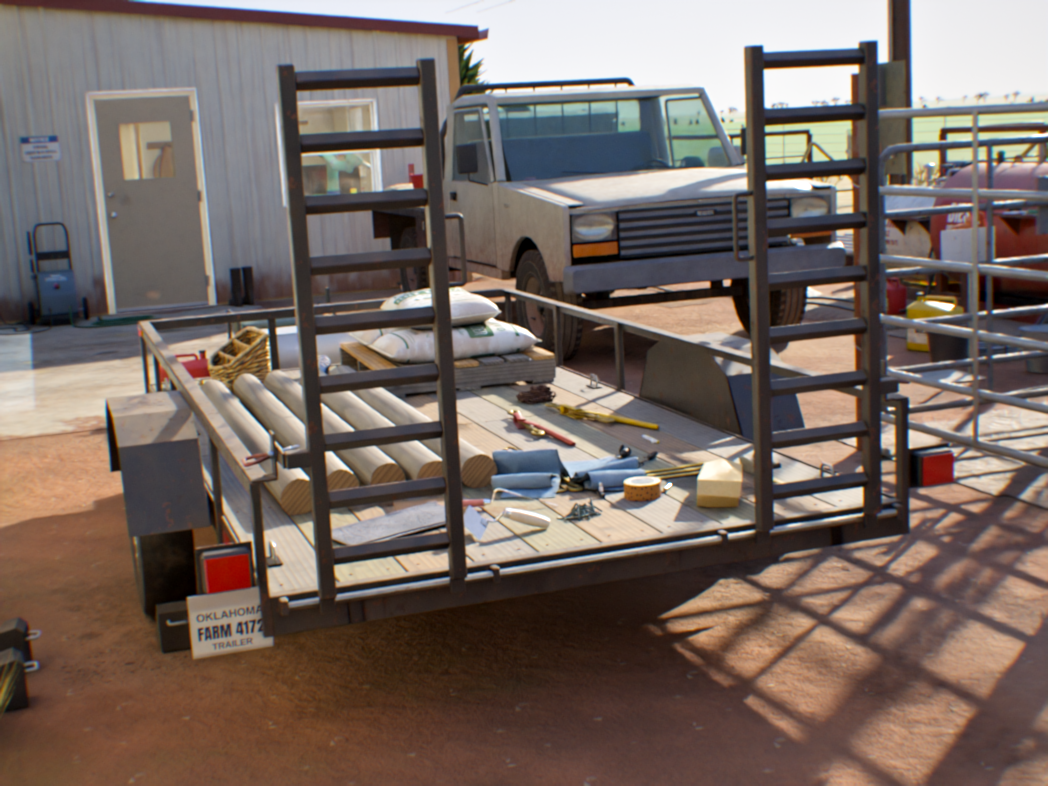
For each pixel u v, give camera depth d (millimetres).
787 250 9541
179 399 5003
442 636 4693
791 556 5328
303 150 3437
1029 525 5546
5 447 8144
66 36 13922
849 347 9919
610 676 4273
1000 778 3491
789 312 10165
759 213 3829
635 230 9276
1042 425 7178
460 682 4293
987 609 4656
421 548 3680
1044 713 3845
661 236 9340
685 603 4878
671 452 4999
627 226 9235
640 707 4035
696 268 9332
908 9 12769
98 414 8974
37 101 13925
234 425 5429
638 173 10346
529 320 10099
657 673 4276
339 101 14829
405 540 3674
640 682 4215
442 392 3626
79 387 10046
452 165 11415
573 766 3688
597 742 3823
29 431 8549
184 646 4696
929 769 3559
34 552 5958
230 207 14643
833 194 9686
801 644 4443
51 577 5593
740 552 4058
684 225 9380
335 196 3481
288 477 4473
